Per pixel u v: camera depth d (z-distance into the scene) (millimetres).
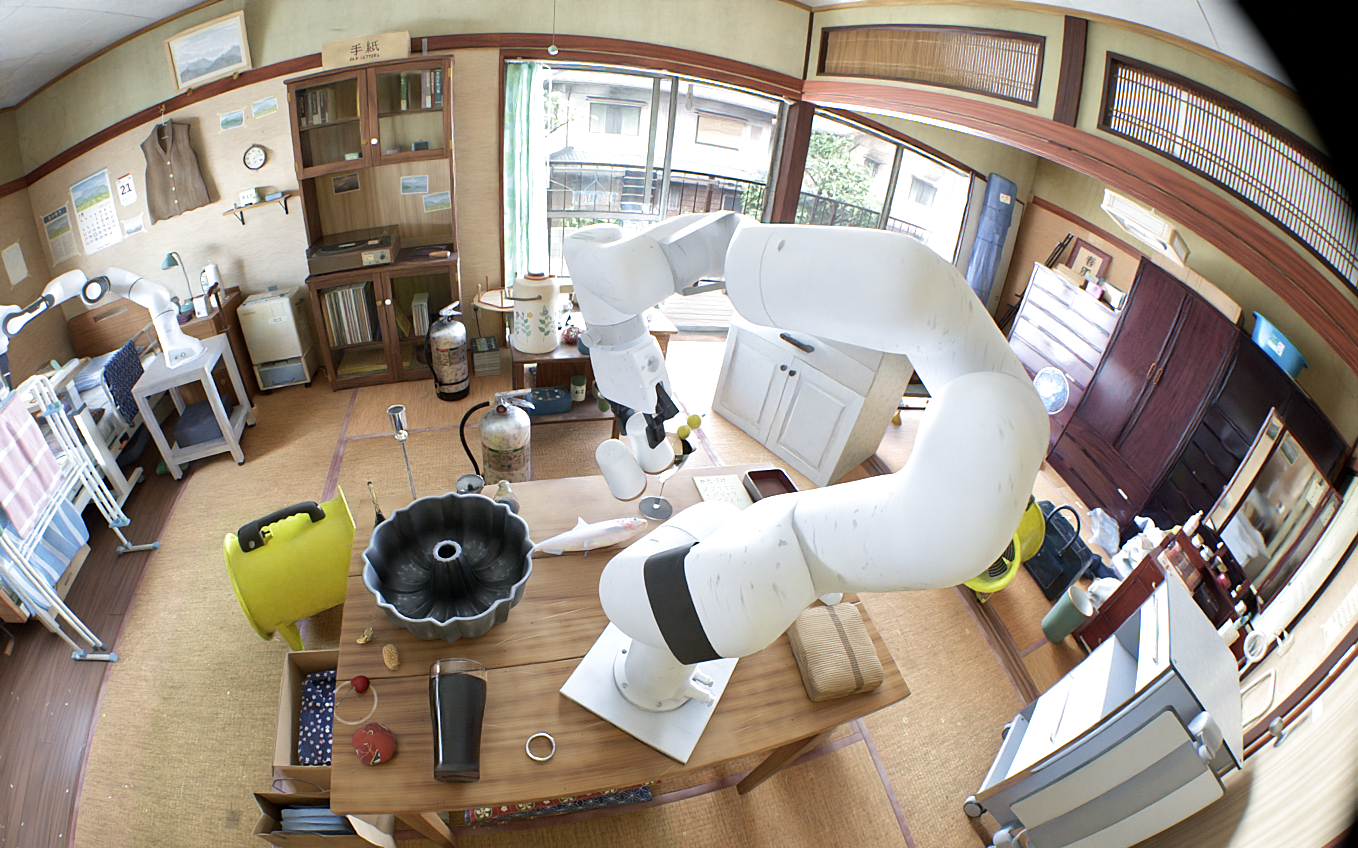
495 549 828
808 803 1113
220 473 2033
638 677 619
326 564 1270
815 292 271
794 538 331
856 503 296
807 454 2081
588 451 2197
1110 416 1848
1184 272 942
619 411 689
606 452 681
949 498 208
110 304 1983
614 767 582
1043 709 954
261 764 1130
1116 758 492
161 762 1061
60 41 575
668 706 627
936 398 223
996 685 1316
